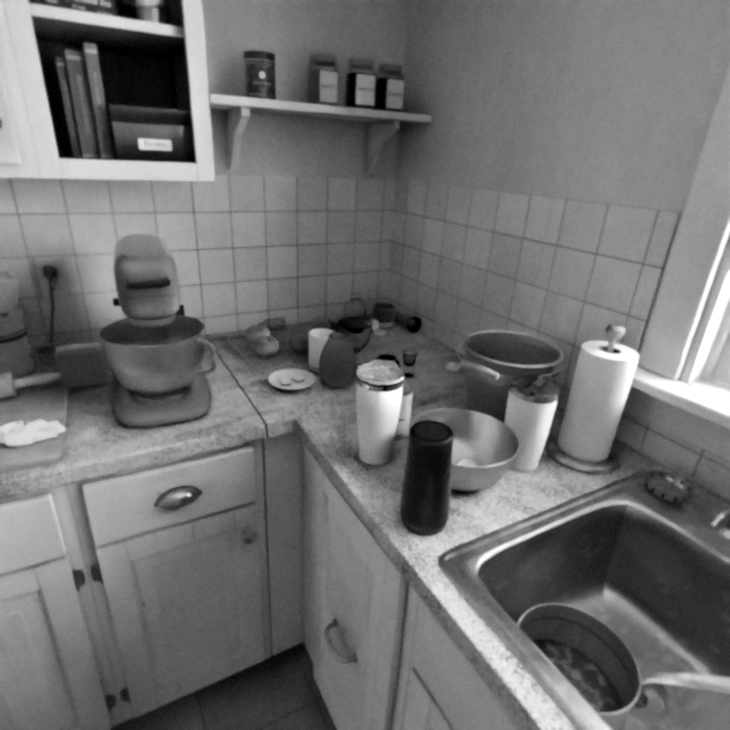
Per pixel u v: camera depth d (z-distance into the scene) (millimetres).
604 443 955
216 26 1278
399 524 801
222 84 1335
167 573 1118
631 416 1043
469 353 1042
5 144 916
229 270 1530
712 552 776
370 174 1638
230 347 1480
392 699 923
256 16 1312
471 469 805
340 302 1767
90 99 1057
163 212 1378
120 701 1221
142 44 1115
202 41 1018
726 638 770
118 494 983
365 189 1645
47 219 1256
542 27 1095
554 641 830
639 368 996
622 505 876
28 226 1243
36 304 1317
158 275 942
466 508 845
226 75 1331
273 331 1583
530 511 845
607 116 995
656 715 748
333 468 938
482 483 833
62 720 1139
